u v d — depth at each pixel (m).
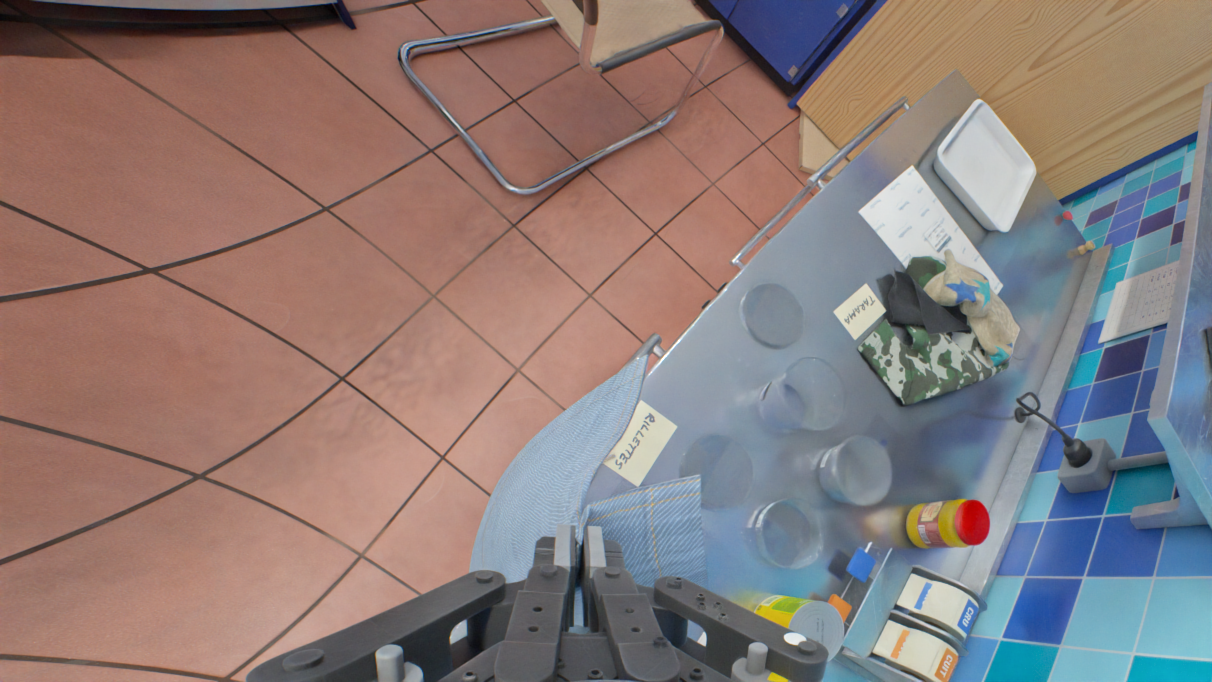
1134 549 0.725
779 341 0.763
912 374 0.890
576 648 0.119
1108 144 1.539
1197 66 1.236
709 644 0.149
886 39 1.558
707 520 0.671
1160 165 1.461
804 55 1.679
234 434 0.929
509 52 1.315
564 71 1.410
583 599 0.163
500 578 0.135
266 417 0.956
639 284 1.525
